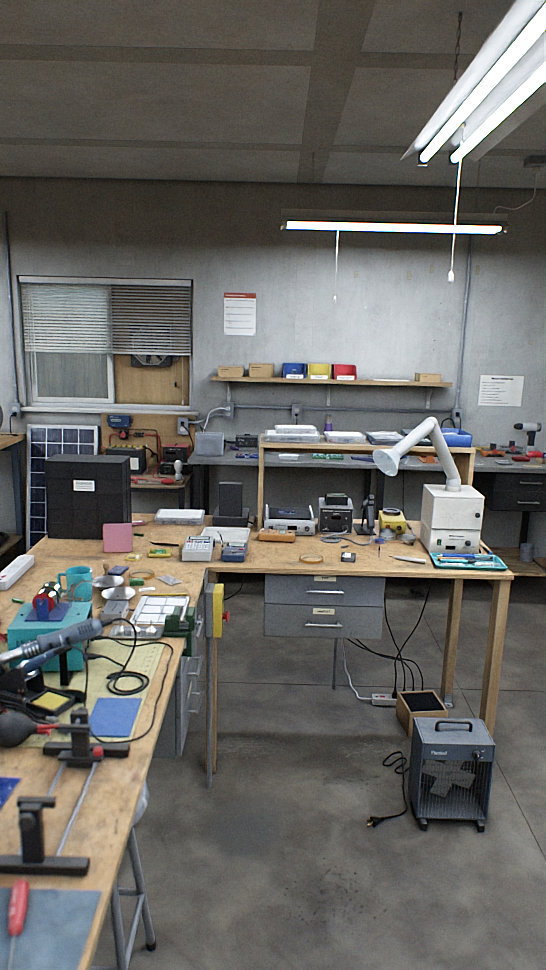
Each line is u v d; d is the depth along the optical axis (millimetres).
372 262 4561
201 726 2962
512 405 4767
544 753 2831
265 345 4697
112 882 1056
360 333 4670
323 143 3478
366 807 2485
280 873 2175
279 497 4947
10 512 5000
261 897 2082
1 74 2618
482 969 1865
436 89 2663
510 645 3802
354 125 3161
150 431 4811
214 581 2462
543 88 1606
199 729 2939
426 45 2255
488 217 3696
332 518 2836
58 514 2686
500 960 1893
